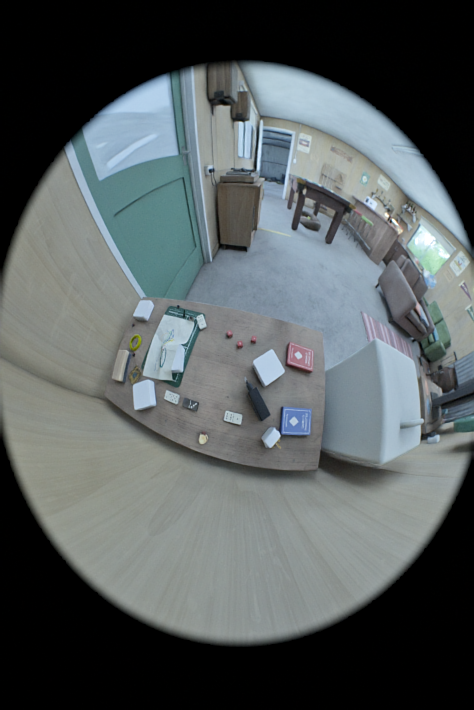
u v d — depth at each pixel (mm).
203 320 427
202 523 104
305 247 1572
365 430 215
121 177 168
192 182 602
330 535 73
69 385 194
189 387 362
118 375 326
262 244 1502
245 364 391
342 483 220
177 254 848
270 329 434
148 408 332
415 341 1153
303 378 379
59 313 138
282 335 428
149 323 434
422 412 305
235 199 887
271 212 2090
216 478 245
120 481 100
